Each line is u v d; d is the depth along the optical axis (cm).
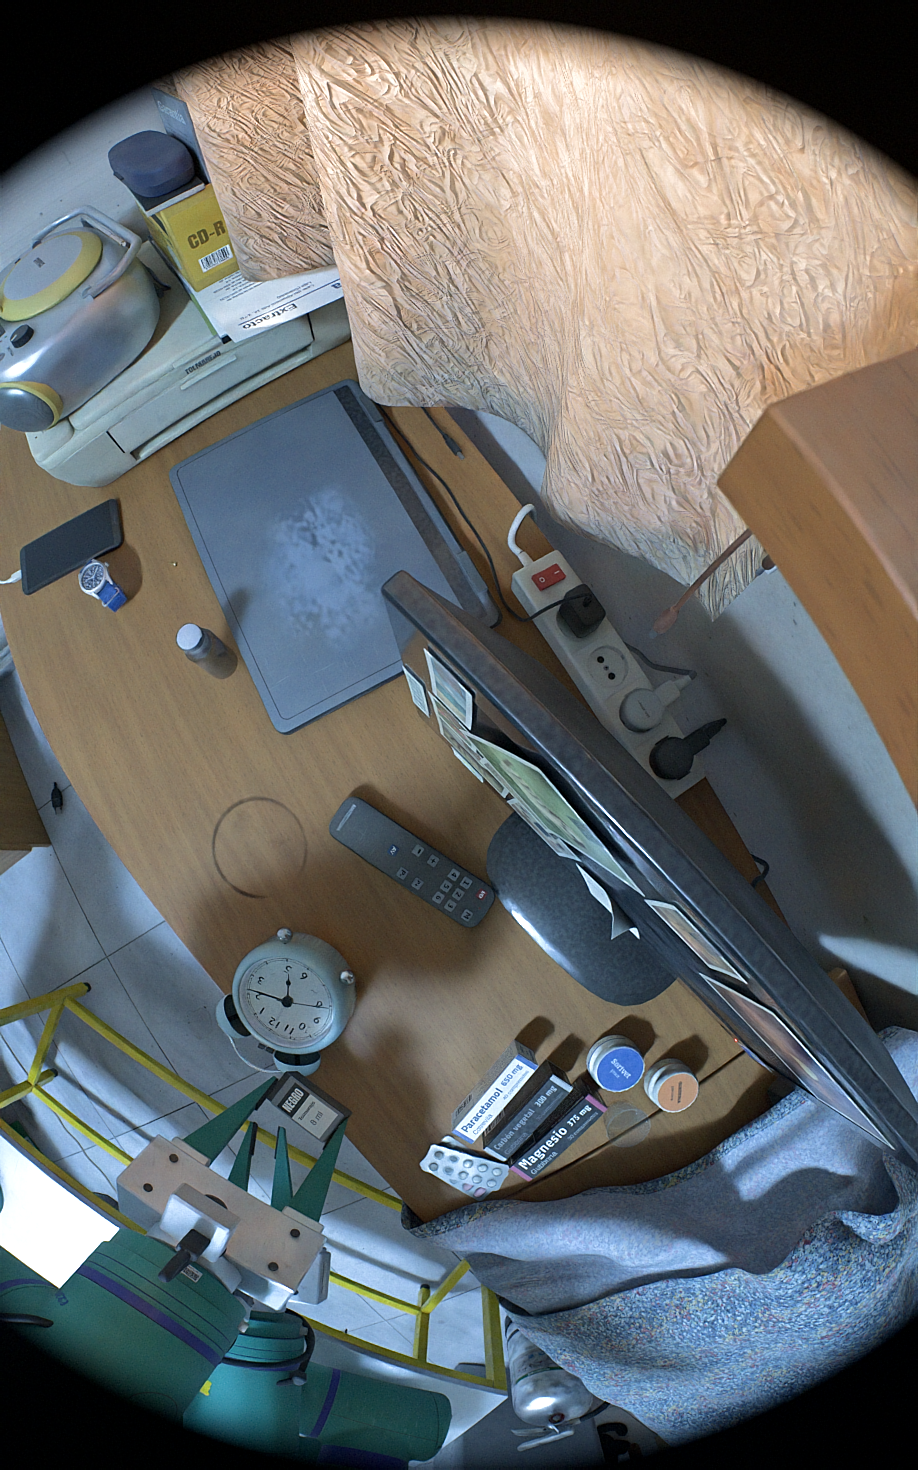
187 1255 22.5
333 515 65.9
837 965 66.4
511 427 70.2
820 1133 45.5
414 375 42.8
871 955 57.0
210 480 66.7
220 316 51.5
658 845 27.8
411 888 61.4
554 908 61.9
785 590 43.6
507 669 29.0
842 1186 42.8
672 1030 61.2
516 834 62.8
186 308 56.7
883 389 7.6
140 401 57.9
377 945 62.6
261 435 67.4
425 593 29.3
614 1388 50.1
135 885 136.7
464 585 64.7
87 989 130.9
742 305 19.2
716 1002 44.5
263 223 41.1
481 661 28.9
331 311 62.3
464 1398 60.9
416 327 37.6
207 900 63.1
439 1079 60.7
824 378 21.4
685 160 13.6
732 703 61.6
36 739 141.2
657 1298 45.8
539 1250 50.7
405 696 65.8
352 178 24.3
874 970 57.5
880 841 47.3
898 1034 47.3
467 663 28.9
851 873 54.5
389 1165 59.3
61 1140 126.9
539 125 18.6
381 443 67.1
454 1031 61.4
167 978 133.9
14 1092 109.4
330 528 65.6
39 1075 119.0
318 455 66.9
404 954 62.5
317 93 18.1
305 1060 60.0
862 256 14.1
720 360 22.8
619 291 21.7
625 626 76.0
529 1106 55.6
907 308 15.1
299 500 66.2
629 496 37.0
